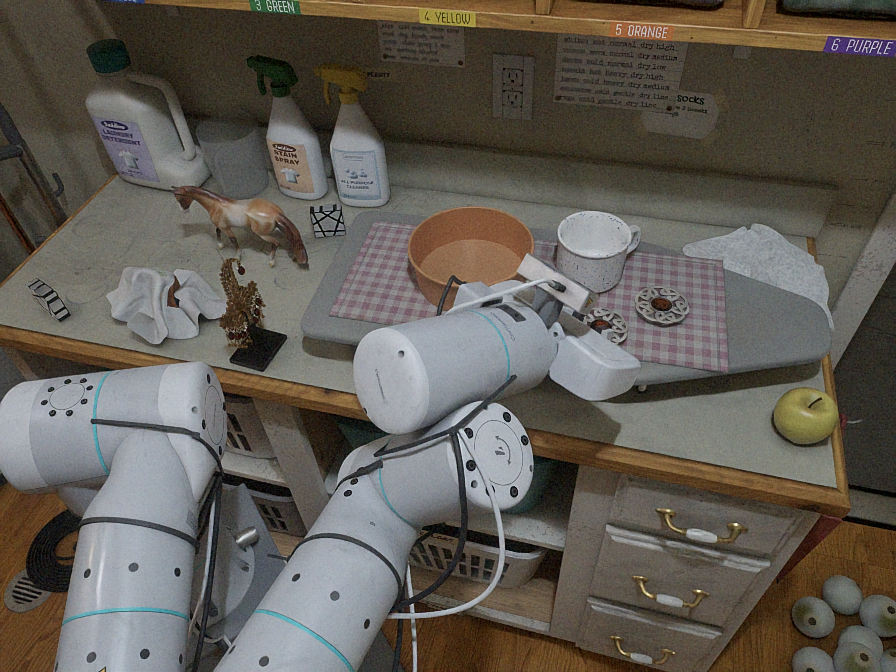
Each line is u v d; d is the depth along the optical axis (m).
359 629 0.577
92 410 0.668
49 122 1.520
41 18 1.325
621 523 1.099
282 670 0.530
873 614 1.531
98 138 1.516
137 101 1.257
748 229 1.221
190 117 1.386
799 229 1.194
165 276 1.094
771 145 1.120
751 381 0.988
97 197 1.381
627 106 1.136
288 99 1.212
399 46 1.167
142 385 0.682
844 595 1.580
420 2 0.827
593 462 0.936
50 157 1.601
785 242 1.135
